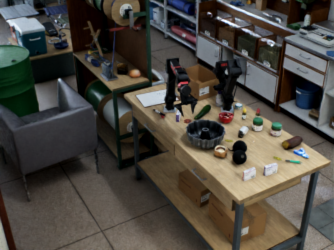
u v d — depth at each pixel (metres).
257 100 5.259
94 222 3.565
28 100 4.371
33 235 3.454
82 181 4.013
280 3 5.307
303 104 4.814
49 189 3.924
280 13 5.333
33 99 4.451
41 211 3.684
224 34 5.494
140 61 3.986
